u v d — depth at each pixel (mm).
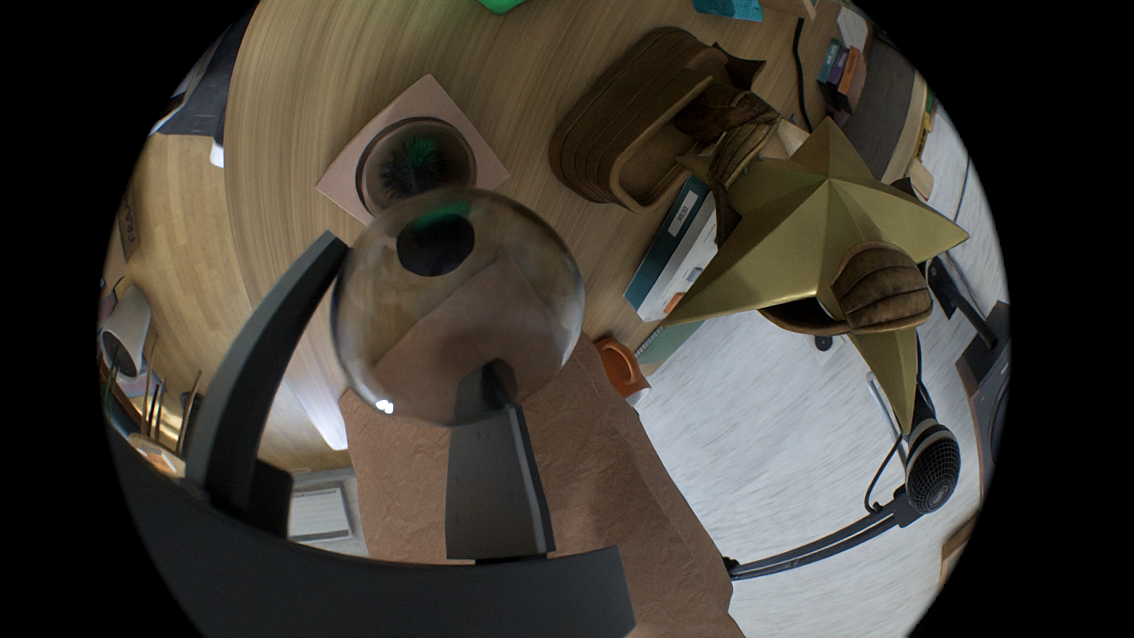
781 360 453
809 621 255
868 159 195
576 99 136
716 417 591
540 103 132
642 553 107
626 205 163
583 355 290
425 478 169
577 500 130
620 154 130
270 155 72
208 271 418
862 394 301
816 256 77
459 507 67
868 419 285
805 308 92
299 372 196
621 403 261
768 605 388
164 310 289
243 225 87
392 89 88
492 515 60
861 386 303
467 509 65
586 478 135
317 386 222
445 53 84
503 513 59
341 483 1819
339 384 237
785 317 91
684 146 148
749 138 93
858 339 62
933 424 51
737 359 539
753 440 510
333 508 1578
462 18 68
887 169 90
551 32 91
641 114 119
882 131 131
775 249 89
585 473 136
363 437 222
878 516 108
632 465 129
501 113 129
